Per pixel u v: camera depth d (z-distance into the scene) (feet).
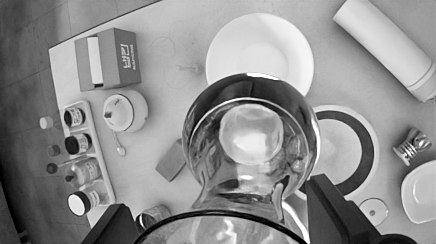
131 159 2.298
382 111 1.619
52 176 6.216
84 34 2.297
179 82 2.058
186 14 1.967
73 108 2.285
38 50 5.836
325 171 1.712
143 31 2.099
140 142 2.243
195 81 2.016
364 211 1.719
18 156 6.628
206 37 1.943
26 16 5.874
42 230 6.762
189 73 2.022
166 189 2.225
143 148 2.241
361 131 1.514
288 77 1.753
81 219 6.087
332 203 0.242
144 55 2.124
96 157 2.407
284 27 1.573
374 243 0.183
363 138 1.524
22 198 6.865
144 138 2.225
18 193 6.903
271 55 1.778
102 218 0.301
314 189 0.284
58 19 5.511
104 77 1.926
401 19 1.492
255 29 1.701
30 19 5.832
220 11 1.883
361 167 1.554
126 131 2.063
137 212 2.363
